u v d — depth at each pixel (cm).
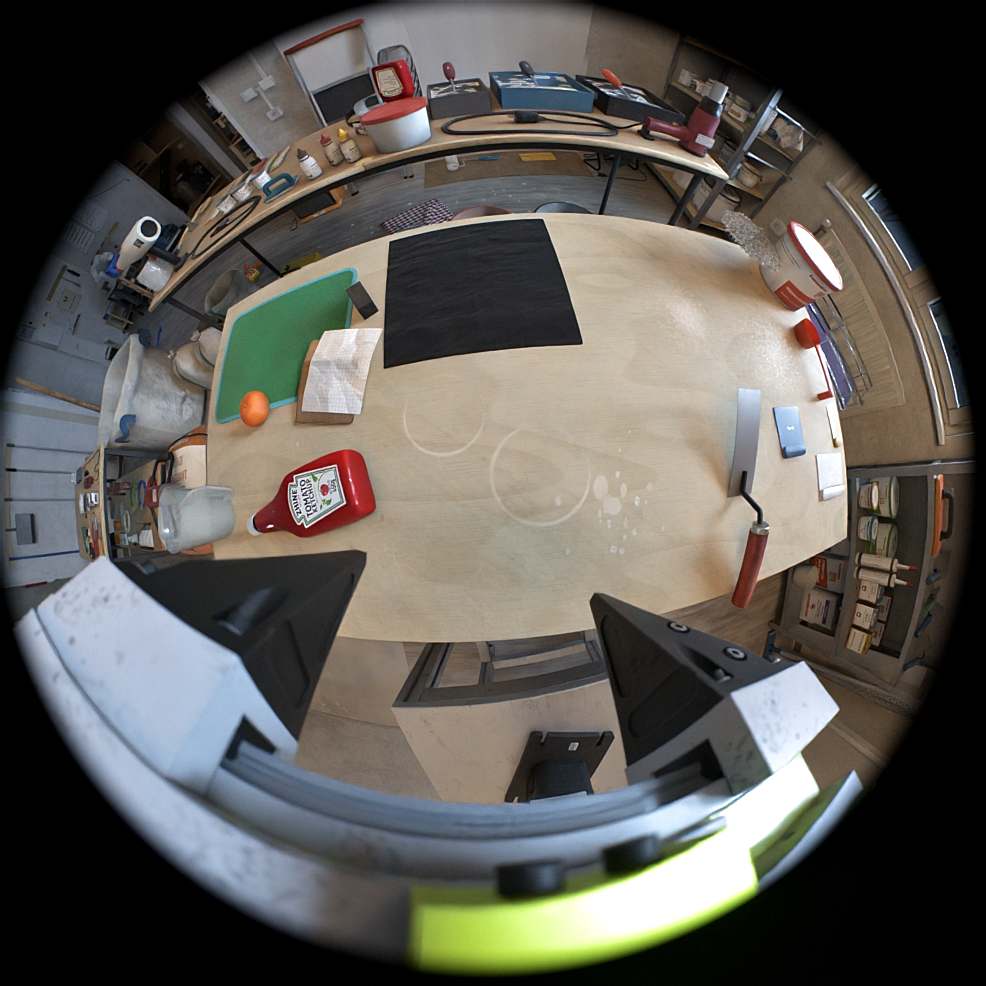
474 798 31.0
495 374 31.9
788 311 27.6
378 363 33.1
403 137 28.6
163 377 87.5
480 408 31.9
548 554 31.0
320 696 115.5
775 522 28.1
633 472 30.4
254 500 34.5
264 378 34.5
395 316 33.0
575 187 108.7
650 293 30.3
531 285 31.6
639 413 30.4
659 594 29.7
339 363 32.3
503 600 31.3
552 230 31.6
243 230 37.3
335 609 6.7
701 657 5.0
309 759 78.7
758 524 24.7
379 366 33.1
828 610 62.4
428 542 32.1
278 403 34.1
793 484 27.8
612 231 30.8
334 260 34.4
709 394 29.5
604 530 30.5
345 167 33.4
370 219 118.5
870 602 39.6
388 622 32.4
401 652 111.9
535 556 31.1
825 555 72.6
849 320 40.5
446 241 32.7
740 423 25.8
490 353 32.0
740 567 28.6
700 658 5.0
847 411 56.3
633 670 6.2
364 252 34.0
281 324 34.6
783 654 81.4
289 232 124.8
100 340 113.3
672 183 92.3
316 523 28.4
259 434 34.6
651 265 30.3
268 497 34.2
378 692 112.6
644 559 30.0
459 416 32.1
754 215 67.2
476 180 113.8
